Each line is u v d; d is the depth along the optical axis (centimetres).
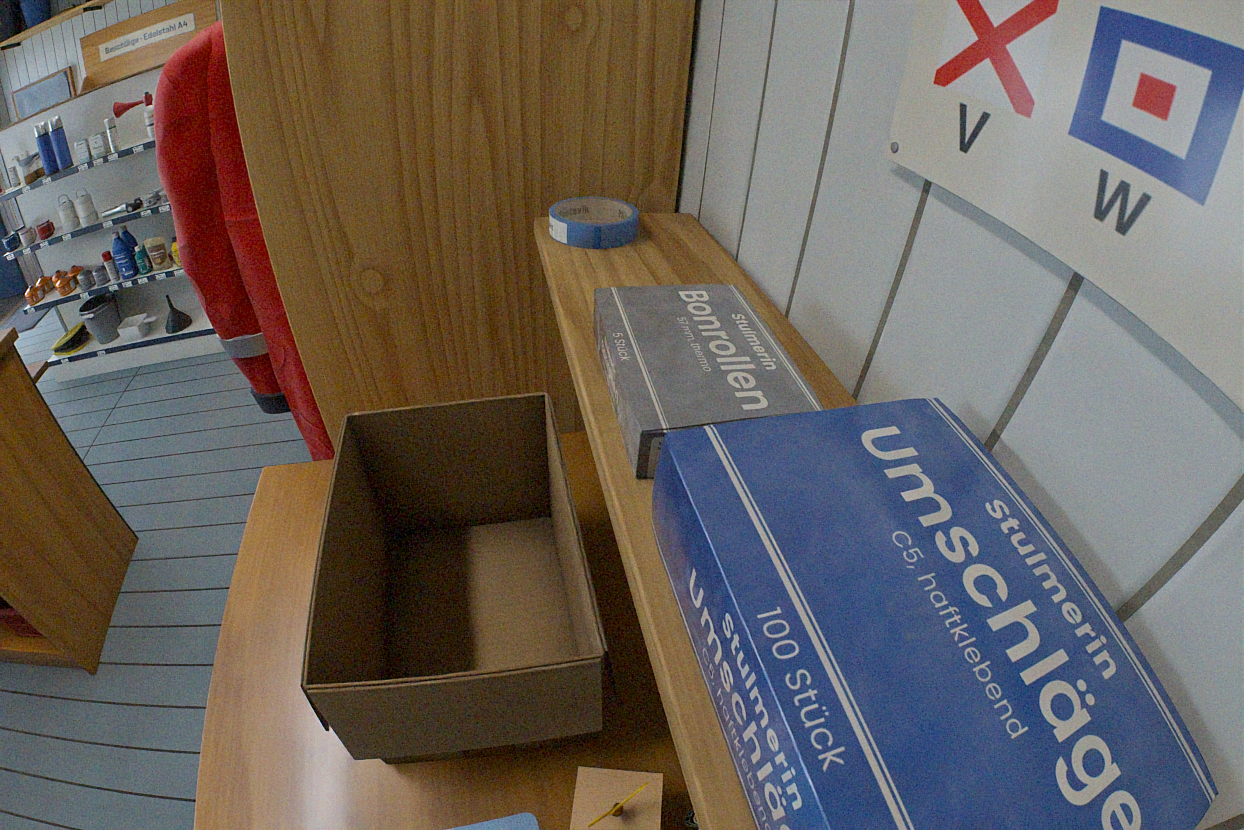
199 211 58.5
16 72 214.1
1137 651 14.8
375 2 43.0
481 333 72.9
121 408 207.6
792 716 14.2
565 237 52.4
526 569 62.6
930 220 27.2
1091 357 18.6
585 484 73.9
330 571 40.6
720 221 55.7
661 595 24.4
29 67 217.8
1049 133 17.4
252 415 209.3
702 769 18.5
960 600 17.2
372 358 71.2
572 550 45.3
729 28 45.4
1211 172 10.7
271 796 39.9
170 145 51.2
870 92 29.5
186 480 178.8
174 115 48.9
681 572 22.6
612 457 31.0
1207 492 13.3
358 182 55.5
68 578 113.4
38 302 192.9
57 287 191.9
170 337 229.0
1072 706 13.6
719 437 23.2
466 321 71.1
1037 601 17.0
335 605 40.2
